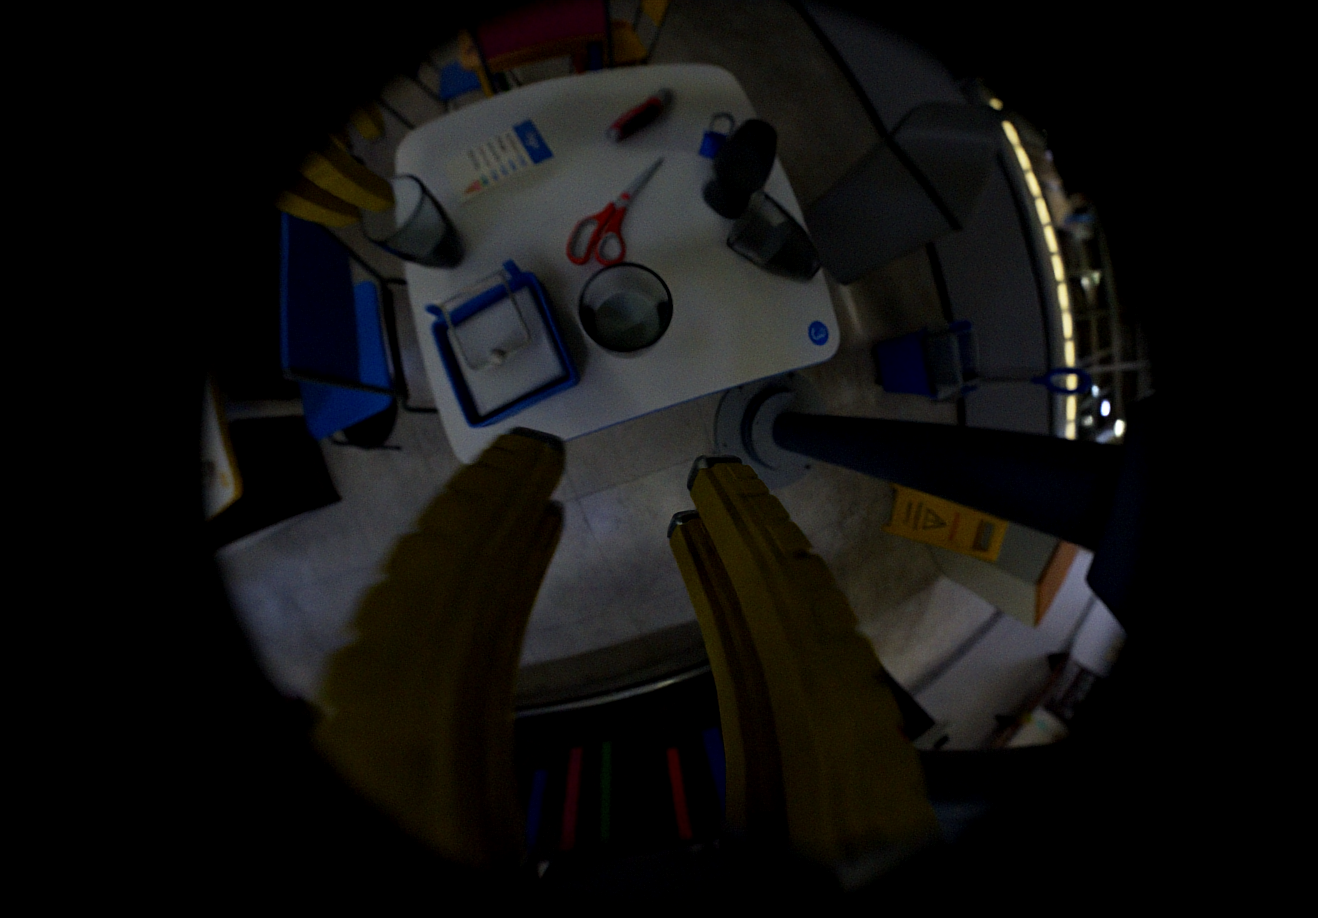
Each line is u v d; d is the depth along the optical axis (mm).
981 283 949
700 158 300
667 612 1253
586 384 333
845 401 1233
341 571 914
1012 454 272
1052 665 1263
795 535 73
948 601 1774
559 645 1188
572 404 334
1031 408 906
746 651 71
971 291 1021
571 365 290
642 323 267
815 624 52
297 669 881
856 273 1006
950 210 512
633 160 287
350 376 348
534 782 708
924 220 603
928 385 914
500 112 231
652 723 957
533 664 1184
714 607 81
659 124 279
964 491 348
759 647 56
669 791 658
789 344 369
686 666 1237
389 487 927
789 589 58
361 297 452
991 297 929
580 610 1174
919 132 388
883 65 661
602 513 1118
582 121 260
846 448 638
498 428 321
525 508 58
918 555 1543
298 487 660
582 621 1186
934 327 867
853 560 1414
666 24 699
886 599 1553
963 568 1297
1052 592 856
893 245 767
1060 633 1442
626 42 517
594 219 287
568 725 992
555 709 1016
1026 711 1067
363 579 948
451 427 308
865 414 1266
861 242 852
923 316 1250
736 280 342
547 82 231
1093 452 168
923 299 1234
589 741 903
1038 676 1286
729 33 758
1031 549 858
